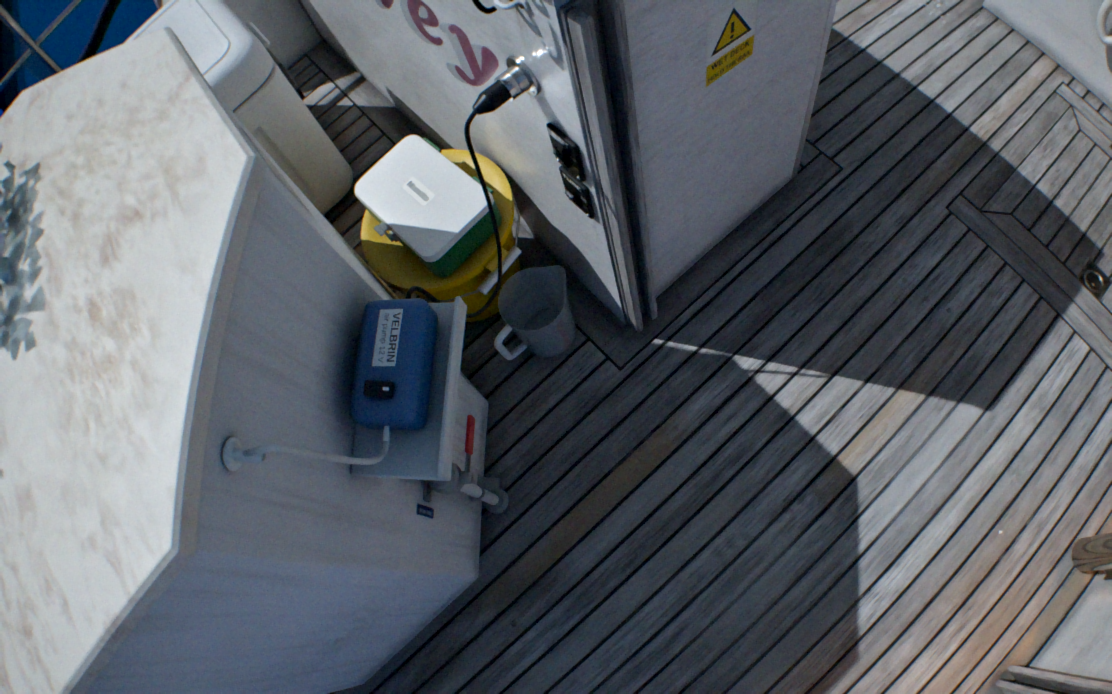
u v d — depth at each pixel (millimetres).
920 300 1230
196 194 454
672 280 1243
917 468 1147
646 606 1107
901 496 1136
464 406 1071
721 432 1180
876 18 1430
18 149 507
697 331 1230
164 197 457
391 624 936
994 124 1337
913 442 1160
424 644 1099
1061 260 1244
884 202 1288
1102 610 953
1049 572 1082
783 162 1201
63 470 397
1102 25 1150
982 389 1179
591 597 1114
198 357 417
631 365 1218
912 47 1402
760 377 1203
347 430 670
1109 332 1198
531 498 1162
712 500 1149
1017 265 1243
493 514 1157
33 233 465
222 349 451
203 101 484
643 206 853
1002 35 1416
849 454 1160
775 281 1250
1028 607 1068
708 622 1095
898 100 1358
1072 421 1154
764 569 1115
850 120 1344
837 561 1112
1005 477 1134
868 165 1312
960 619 1072
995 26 1425
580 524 1147
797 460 1161
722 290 1249
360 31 1109
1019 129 1335
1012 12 1380
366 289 709
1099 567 978
